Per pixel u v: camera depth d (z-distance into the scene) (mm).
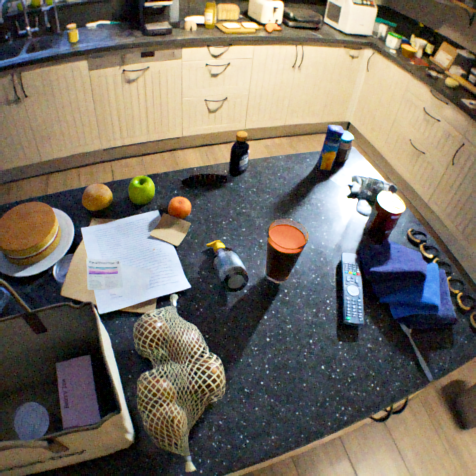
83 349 590
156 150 2648
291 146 2861
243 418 633
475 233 1937
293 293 829
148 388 586
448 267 922
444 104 1936
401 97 2282
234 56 2194
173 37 1972
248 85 2401
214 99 2403
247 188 1060
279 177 1109
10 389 591
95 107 2136
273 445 602
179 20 2094
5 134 2009
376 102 2550
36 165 2348
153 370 615
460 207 2018
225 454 585
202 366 625
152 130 2426
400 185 2620
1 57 1981
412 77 2124
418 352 740
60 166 2436
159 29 1962
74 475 527
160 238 890
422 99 2101
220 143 2801
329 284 854
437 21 2293
